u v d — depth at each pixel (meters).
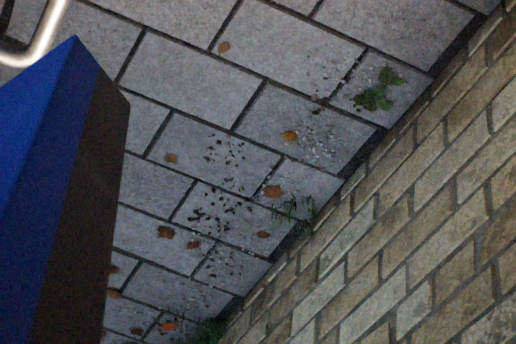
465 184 1.558
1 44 0.756
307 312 1.973
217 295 2.368
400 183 1.791
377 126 1.917
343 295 1.839
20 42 1.851
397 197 1.785
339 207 2.021
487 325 1.345
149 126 1.975
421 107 1.828
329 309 1.875
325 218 2.084
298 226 2.158
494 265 1.395
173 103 1.921
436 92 1.797
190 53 1.824
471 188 1.533
